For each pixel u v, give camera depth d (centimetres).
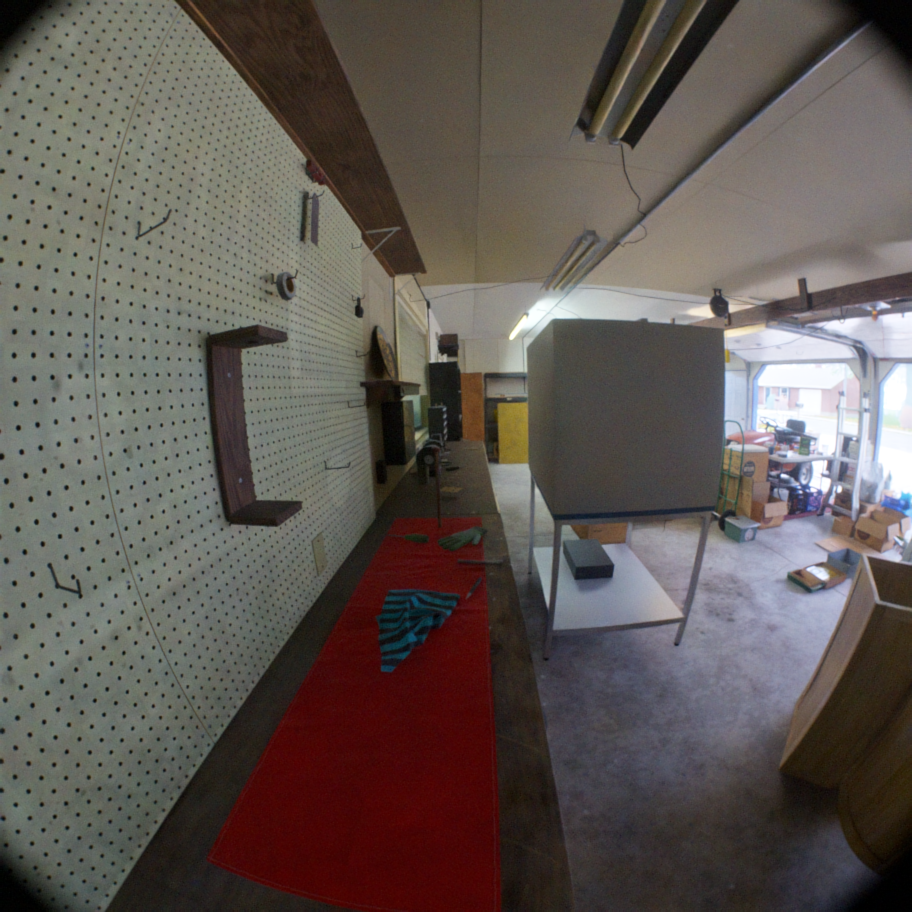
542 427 184.7
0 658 12.2
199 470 50.2
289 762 40.5
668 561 263.5
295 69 42.9
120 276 30.4
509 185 150.6
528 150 118.8
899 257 90.3
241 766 37.6
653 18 27.5
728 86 53.0
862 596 64.9
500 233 213.3
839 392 251.3
